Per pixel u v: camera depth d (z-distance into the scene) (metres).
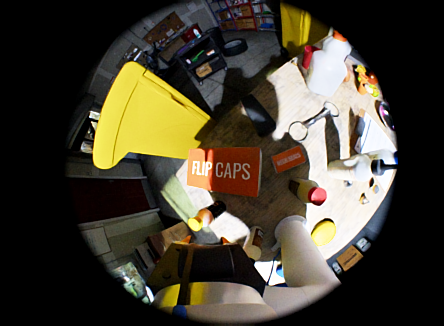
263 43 1.333
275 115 0.315
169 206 1.705
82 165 0.691
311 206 0.238
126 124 0.395
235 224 0.324
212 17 1.589
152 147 0.640
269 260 0.252
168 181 1.761
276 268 0.223
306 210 0.243
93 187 0.779
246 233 0.305
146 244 0.814
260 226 0.291
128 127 0.413
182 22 1.351
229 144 0.367
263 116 0.267
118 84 0.245
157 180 1.930
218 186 0.256
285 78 0.306
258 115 0.273
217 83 1.592
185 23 1.444
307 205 0.244
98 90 1.229
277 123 0.310
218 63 1.515
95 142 0.241
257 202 0.308
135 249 0.636
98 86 1.144
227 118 0.383
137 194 1.620
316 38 0.453
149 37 1.222
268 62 1.254
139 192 1.698
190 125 0.927
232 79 1.479
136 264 0.622
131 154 2.977
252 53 1.403
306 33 0.431
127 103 0.350
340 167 0.164
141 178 1.992
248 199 0.320
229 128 0.374
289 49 0.907
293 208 0.261
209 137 0.403
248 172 0.232
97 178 0.930
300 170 0.269
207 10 1.229
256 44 1.398
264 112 0.266
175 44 2.025
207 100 1.613
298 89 0.284
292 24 0.450
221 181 0.254
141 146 0.552
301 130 0.277
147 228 1.283
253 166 0.229
